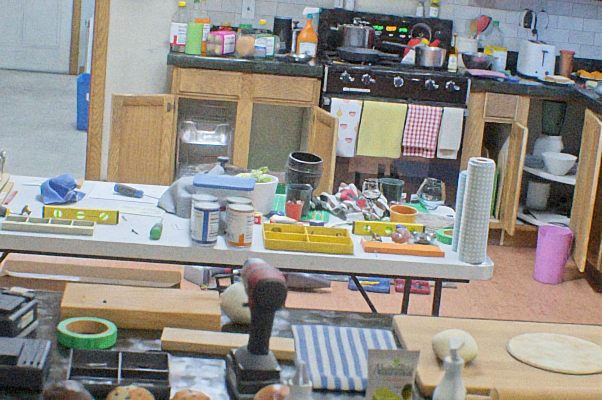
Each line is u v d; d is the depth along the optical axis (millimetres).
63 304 2213
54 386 1716
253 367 1952
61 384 1722
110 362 2053
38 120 8781
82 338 2100
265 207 3795
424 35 6708
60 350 2092
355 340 2272
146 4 6623
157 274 4031
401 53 6776
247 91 6177
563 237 5889
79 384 1738
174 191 3787
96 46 6656
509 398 1955
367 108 6110
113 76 6705
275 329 2307
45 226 3385
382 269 3464
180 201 3703
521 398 1959
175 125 6188
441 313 5355
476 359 2185
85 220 3536
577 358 2214
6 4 10825
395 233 3634
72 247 3370
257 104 6808
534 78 6533
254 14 6689
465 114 6175
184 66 6117
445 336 2157
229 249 3412
